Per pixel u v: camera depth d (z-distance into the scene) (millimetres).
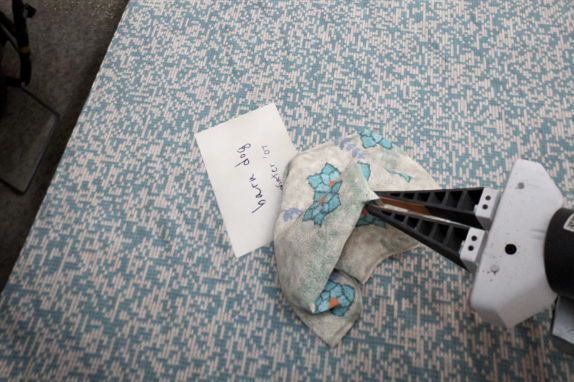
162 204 615
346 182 521
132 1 785
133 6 780
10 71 1681
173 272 574
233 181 627
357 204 502
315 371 521
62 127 1567
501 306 381
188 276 571
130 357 532
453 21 750
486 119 665
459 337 534
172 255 583
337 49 728
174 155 648
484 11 759
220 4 778
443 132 656
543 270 382
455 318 543
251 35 745
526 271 385
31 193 1459
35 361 534
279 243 548
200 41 742
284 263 537
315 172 613
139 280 570
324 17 760
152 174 635
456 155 639
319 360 525
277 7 772
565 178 621
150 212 610
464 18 753
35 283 572
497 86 690
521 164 447
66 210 614
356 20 755
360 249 557
